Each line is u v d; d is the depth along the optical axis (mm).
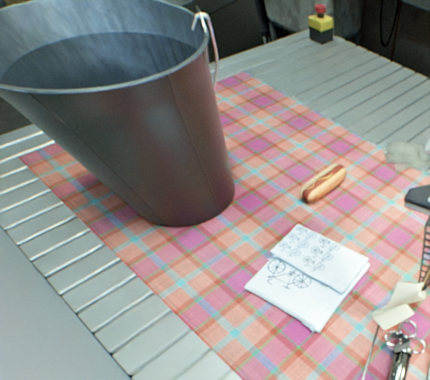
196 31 387
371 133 695
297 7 1477
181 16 391
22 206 504
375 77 833
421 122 735
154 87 306
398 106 764
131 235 491
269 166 606
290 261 468
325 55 877
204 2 1120
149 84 301
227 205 533
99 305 425
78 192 529
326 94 776
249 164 604
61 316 369
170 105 334
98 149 342
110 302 429
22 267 404
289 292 447
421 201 314
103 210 513
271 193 567
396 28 1610
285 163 614
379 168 630
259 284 451
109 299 431
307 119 701
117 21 406
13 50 354
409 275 494
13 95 281
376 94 791
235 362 398
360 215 556
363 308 456
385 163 640
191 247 488
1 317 261
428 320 454
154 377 381
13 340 246
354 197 579
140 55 439
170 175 402
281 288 450
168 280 453
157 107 325
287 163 615
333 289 458
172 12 394
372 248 517
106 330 407
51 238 476
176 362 393
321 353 414
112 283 444
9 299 300
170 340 407
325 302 441
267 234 515
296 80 791
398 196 590
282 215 540
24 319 290
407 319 452
